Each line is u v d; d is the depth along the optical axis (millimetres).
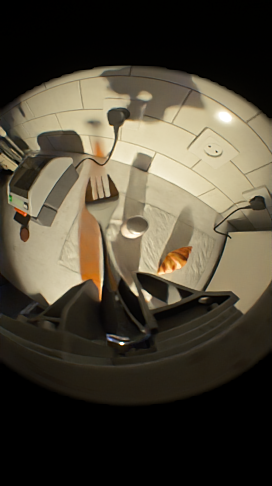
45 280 262
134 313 50
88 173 283
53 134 164
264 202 116
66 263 273
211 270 332
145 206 301
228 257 280
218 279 278
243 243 235
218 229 337
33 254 259
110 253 67
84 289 51
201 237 324
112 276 59
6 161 134
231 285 214
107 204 93
